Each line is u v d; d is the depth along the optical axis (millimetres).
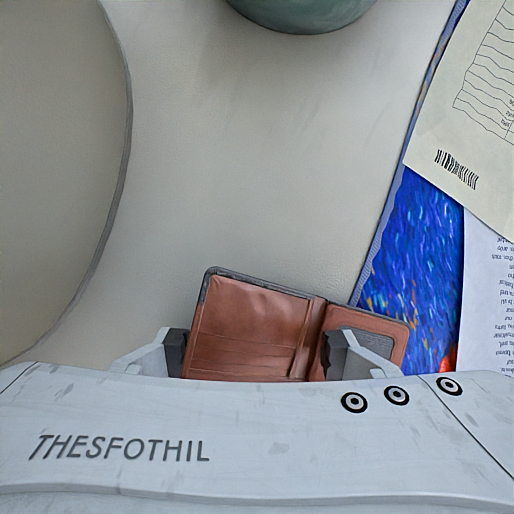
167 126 145
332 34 146
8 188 79
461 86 146
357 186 149
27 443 58
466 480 51
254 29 145
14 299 100
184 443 62
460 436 60
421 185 149
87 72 103
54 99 88
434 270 151
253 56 145
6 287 93
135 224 146
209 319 113
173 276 147
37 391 73
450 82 146
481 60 147
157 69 143
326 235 150
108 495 51
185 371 109
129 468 54
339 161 149
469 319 149
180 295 148
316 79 147
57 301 129
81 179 111
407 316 151
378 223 150
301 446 61
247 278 119
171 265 147
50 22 86
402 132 149
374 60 148
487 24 146
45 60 83
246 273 149
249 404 75
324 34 146
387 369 98
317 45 146
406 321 151
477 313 151
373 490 50
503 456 56
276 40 145
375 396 75
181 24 143
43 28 83
